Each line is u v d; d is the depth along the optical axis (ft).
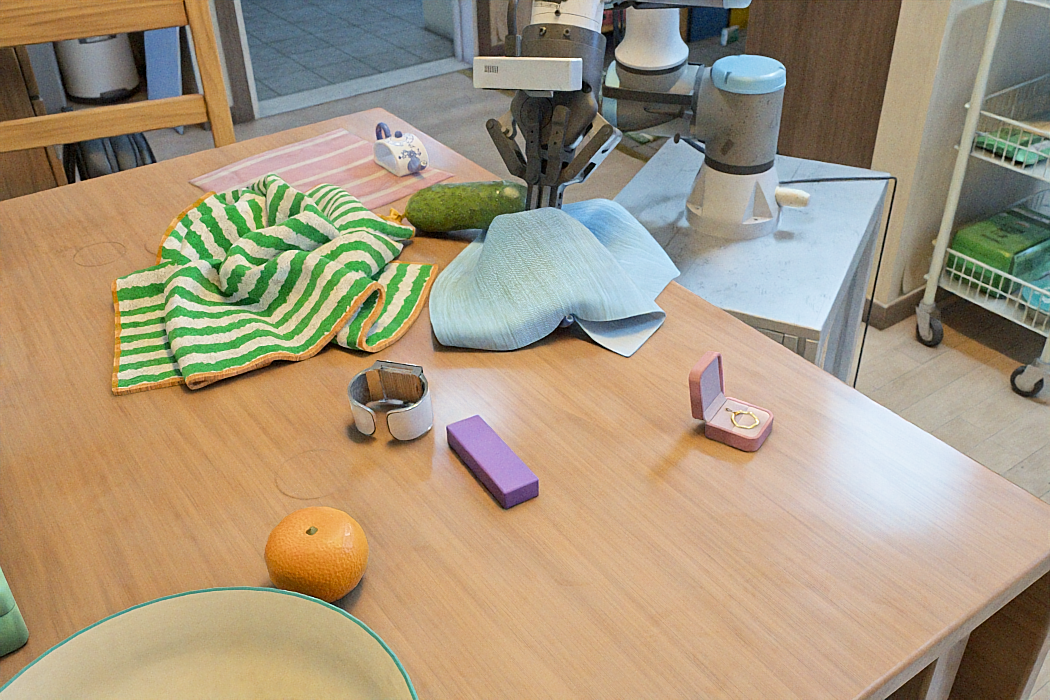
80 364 2.777
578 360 2.754
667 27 3.880
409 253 3.284
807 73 7.050
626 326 2.880
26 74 5.207
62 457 2.443
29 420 2.569
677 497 2.289
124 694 1.781
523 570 2.110
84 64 11.086
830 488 2.306
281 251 2.956
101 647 1.757
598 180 9.417
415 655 1.930
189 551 2.172
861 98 6.745
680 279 3.911
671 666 1.899
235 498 2.310
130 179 3.812
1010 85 6.743
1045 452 6.050
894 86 6.425
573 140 2.867
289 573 1.957
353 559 1.984
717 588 2.059
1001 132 6.331
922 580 2.068
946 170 6.753
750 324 3.714
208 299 2.920
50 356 2.813
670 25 3.883
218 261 2.930
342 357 2.785
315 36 13.342
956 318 7.314
